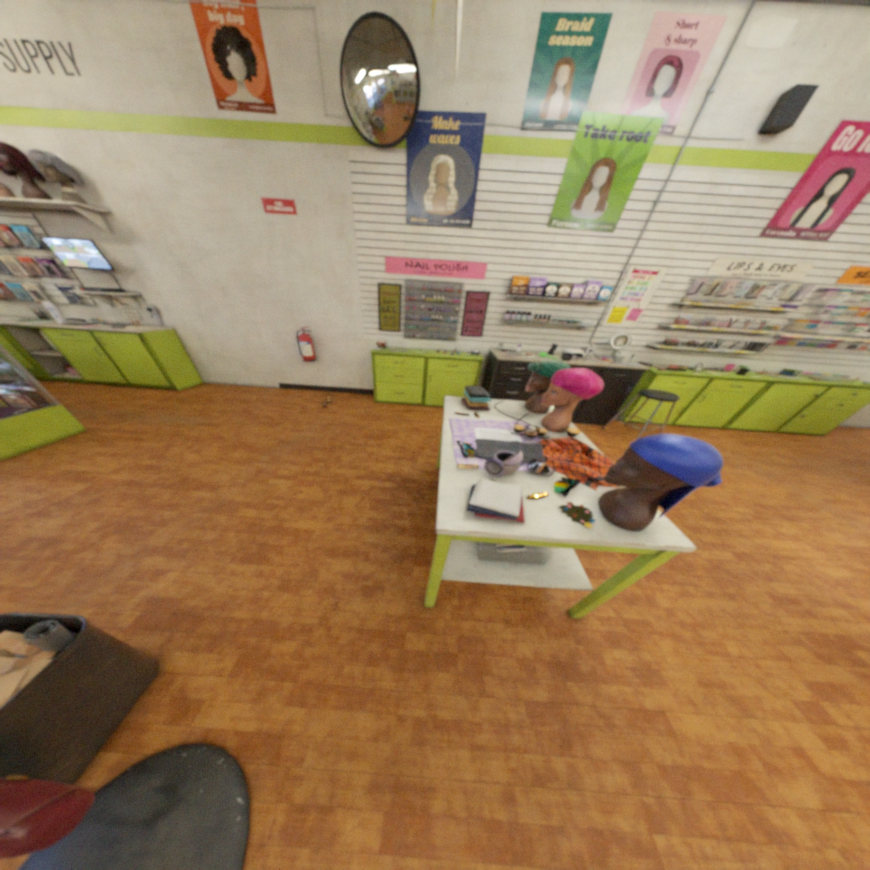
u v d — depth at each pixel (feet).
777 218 7.380
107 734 2.490
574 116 6.398
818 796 2.475
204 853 2.004
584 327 9.258
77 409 8.812
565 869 2.080
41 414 6.729
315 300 9.438
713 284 8.261
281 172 7.317
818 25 5.454
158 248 8.651
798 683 3.245
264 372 11.456
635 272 8.364
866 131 6.304
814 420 10.083
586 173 7.005
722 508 6.161
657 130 6.463
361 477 6.413
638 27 5.577
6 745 1.824
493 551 3.788
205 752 2.455
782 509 6.257
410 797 2.338
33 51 6.195
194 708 2.752
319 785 2.367
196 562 4.201
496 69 6.017
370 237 8.164
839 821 2.357
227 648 3.225
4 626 2.304
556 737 2.717
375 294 9.207
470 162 6.985
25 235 8.283
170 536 4.604
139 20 5.844
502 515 2.421
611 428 10.009
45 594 3.650
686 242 7.872
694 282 8.483
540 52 5.837
